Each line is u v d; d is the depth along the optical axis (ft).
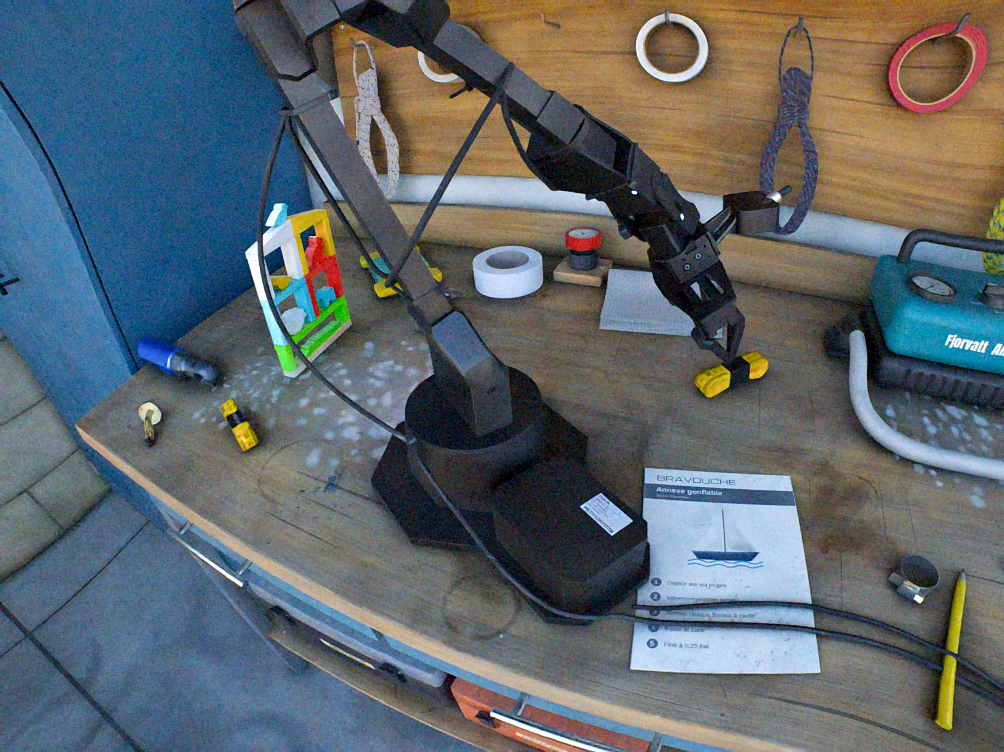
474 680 1.598
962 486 1.394
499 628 1.256
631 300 2.510
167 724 3.225
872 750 0.867
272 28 0.780
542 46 2.371
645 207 1.452
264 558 1.473
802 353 2.100
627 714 1.059
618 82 2.334
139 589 4.297
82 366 3.043
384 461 1.730
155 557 4.654
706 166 2.392
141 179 2.332
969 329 1.535
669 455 1.707
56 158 1.884
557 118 1.173
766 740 0.919
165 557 4.664
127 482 4.324
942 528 1.282
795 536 1.364
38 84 1.774
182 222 2.670
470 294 2.734
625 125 2.447
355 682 3.023
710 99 2.197
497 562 1.253
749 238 2.491
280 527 1.560
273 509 1.624
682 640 1.163
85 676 3.530
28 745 3.181
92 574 4.407
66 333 2.865
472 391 1.337
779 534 1.380
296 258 2.112
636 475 1.650
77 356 2.990
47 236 2.186
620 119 2.440
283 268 3.284
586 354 2.217
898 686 0.957
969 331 1.537
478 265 2.698
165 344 2.332
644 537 1.235
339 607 1.405
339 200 3.514
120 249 2.316
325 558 1.460
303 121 0.915
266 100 2.997
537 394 1.577
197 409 2.100
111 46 1.978
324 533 1.539
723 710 0.997
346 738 3.247
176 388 2.247
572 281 2.739
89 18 1.880
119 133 2.131
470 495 1.501
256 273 1.947
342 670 3.096
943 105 1.672
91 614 4.016
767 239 2.461
